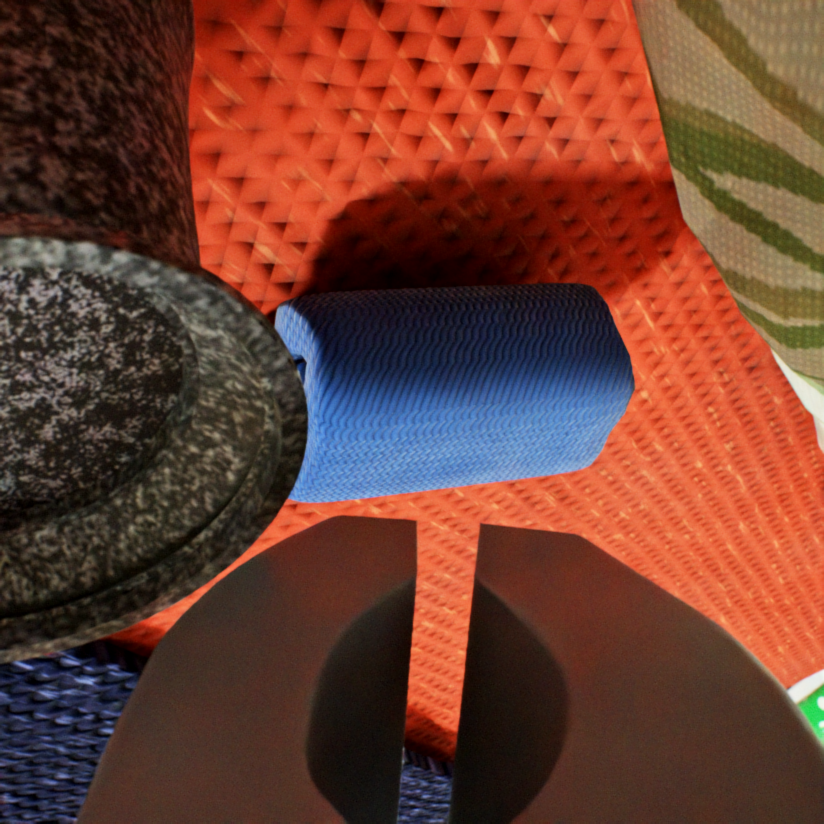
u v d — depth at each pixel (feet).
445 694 2.025
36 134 0.411
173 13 0.558
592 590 0.451
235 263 0.914
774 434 1.564
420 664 1.869
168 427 0.485
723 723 0.354
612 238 1.054
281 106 0.802
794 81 0.512
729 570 1.997
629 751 0.338
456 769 0.494
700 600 2.068
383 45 0.789
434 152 0.888
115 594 0.499
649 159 0.981
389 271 0.986
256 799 0.309
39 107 0.419
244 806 0.306
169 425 0.484
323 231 0.918
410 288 0.913
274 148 0.831
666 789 0.323
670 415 1.380
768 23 0.512
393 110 0.840
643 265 1.105
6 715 1.344
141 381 0.466
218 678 0.358
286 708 0.346
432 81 0.830
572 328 0.933
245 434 0.470
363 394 0.840
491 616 0.444
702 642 0.407
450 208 0.947
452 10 0.785
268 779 0.316
